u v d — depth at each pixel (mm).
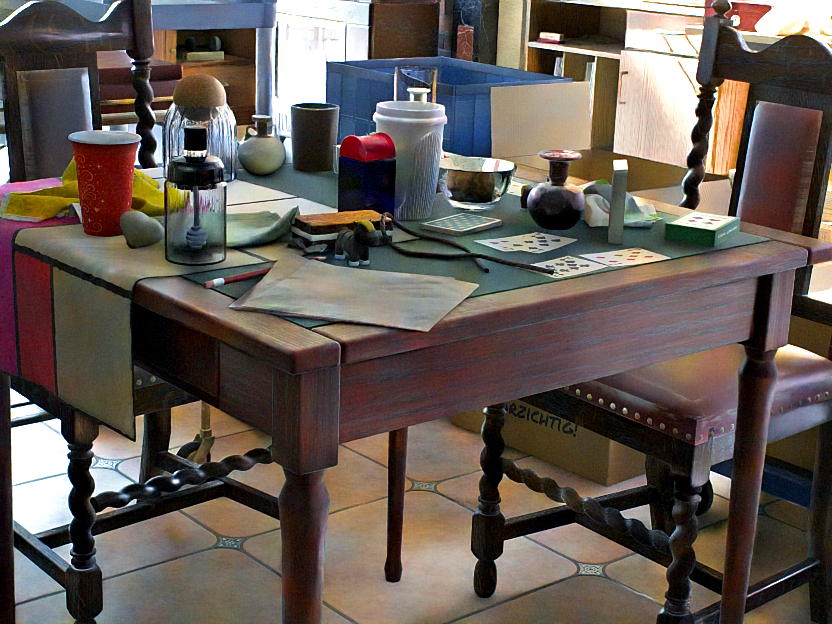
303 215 1638
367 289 1449
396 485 2400
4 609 1974
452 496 2813
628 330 1609
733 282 1712
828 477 2259
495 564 2401
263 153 1998
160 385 2143
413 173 1757
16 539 2293
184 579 2432
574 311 1474
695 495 2010
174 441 3036
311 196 1900
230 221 1713
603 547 2616
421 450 3041
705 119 2412
